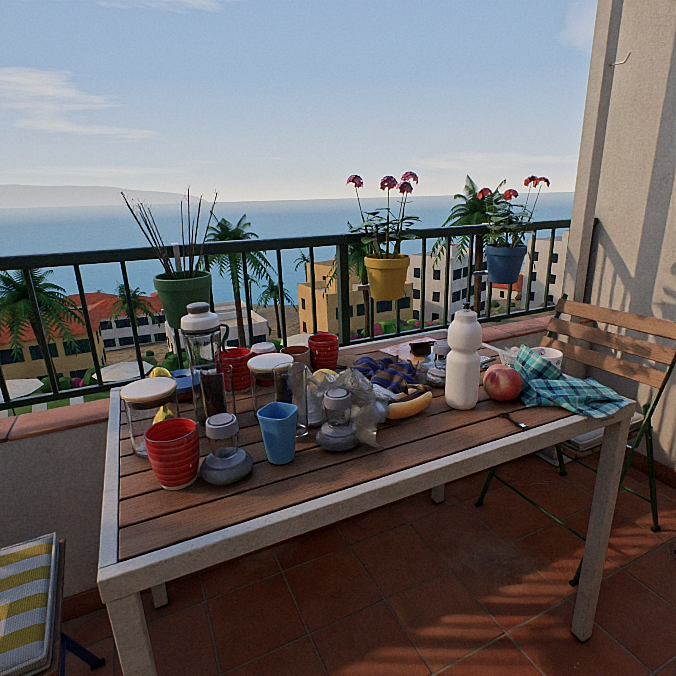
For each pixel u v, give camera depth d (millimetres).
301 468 798
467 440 874
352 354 1373
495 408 1001
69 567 1303
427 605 1353
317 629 1289
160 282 1134
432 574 1463
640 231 1815
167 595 1413
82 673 1185
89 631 1301
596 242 1993
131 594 601
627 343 1437
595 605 1196
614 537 1597
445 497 1834
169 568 611
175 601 1391
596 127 1634
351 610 1343
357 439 851
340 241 1459
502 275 1646
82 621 1333
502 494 1842
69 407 1305
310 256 1444
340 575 1469
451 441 872
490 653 1206
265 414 819
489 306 1841
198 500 721
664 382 1339
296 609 1352
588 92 1638
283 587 1430
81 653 1168
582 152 1695
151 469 815
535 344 1930
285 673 1170
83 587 1337
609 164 1887
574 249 1788
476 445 860
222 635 1277
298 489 741
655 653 1194
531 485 1893
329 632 1277
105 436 1251
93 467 1258
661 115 1681
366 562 1519
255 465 812
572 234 1786
